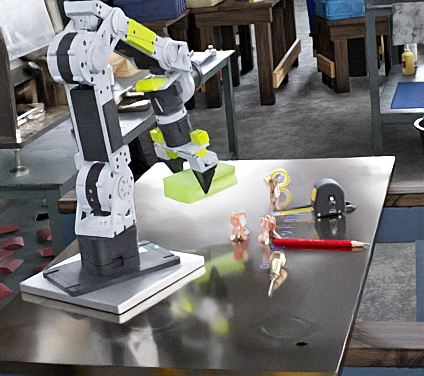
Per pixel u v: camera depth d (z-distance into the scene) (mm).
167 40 1759
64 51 1527
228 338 1407
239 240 1804
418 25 4086
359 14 5984
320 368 1291
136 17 5364
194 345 1394
